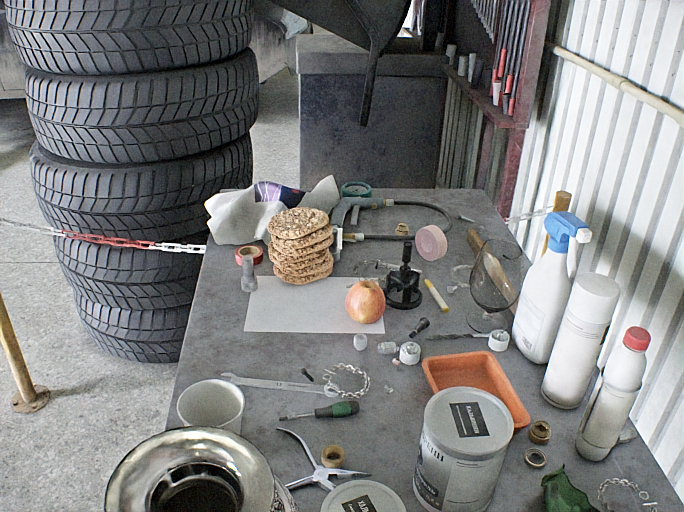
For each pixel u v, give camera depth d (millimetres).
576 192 1767
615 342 1560
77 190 1612
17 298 2336
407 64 2559
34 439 1702
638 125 1405
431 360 858
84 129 1536
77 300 2020
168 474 522
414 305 1014
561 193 1598
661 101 1247
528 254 2150
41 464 1623
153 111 1536
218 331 942
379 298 945
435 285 1083
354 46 2639
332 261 1096
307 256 1049
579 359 764
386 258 1161
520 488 693
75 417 1795
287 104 4844
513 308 1006
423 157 2825
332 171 2826
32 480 1571
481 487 623
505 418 634
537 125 2060
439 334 957
